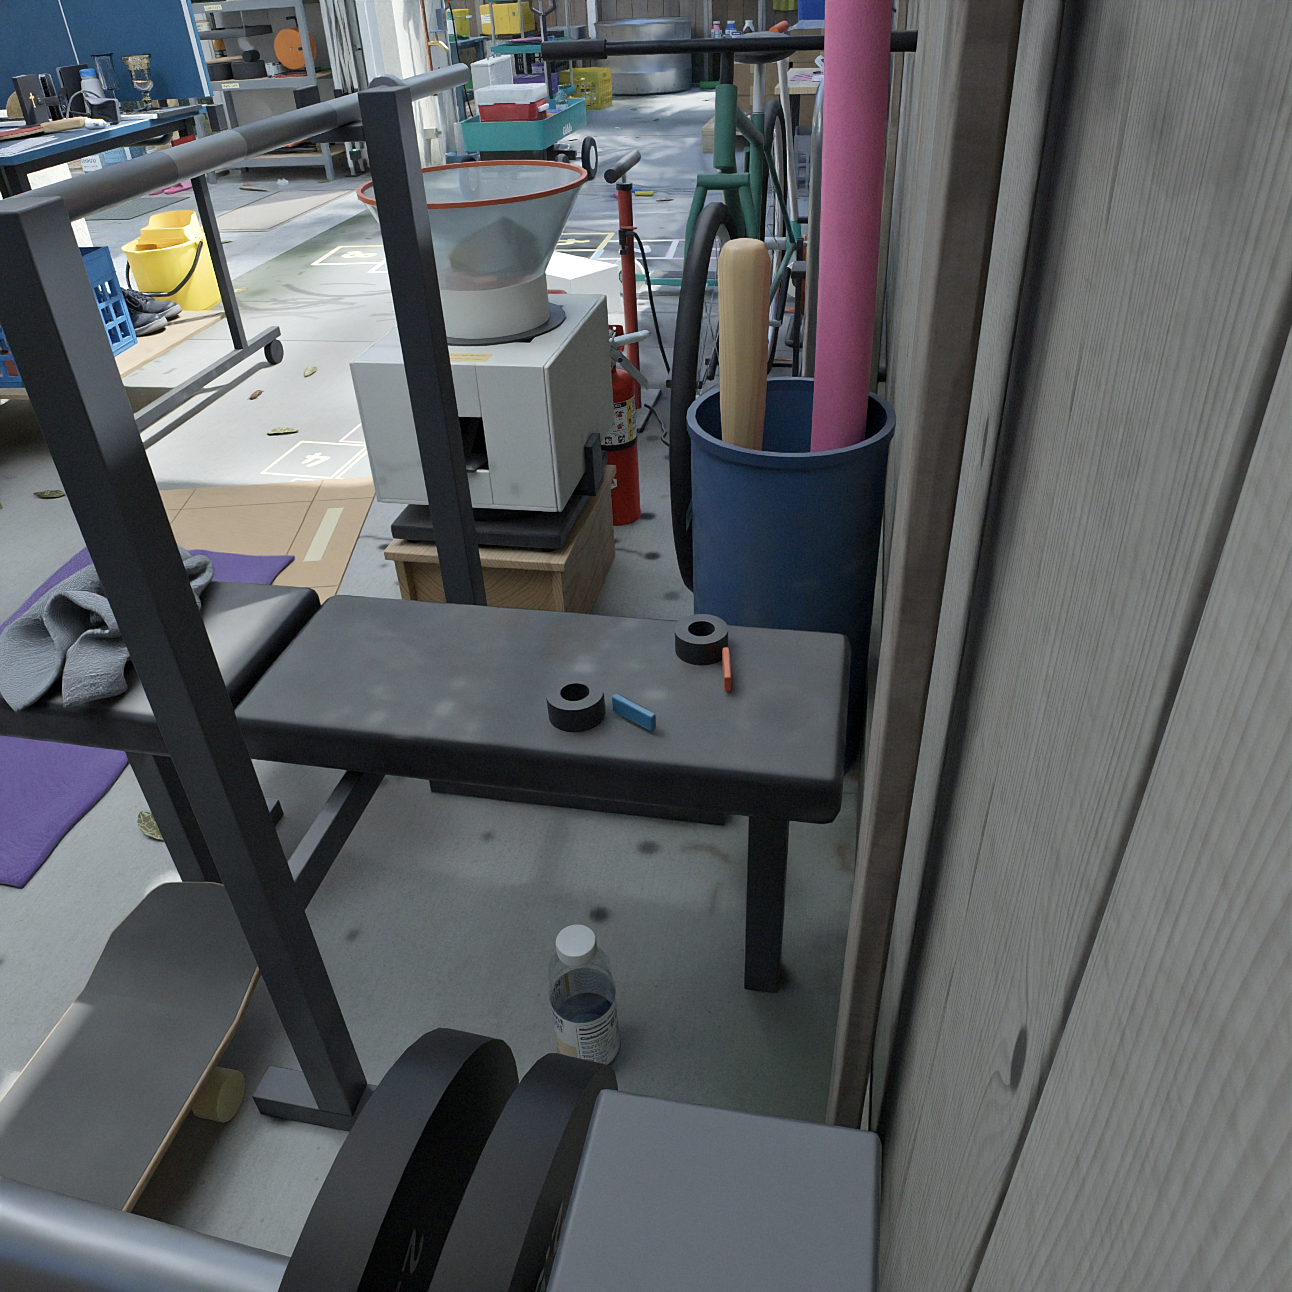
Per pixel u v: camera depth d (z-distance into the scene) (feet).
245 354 9.770
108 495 2.084
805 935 4.122
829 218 3.563
